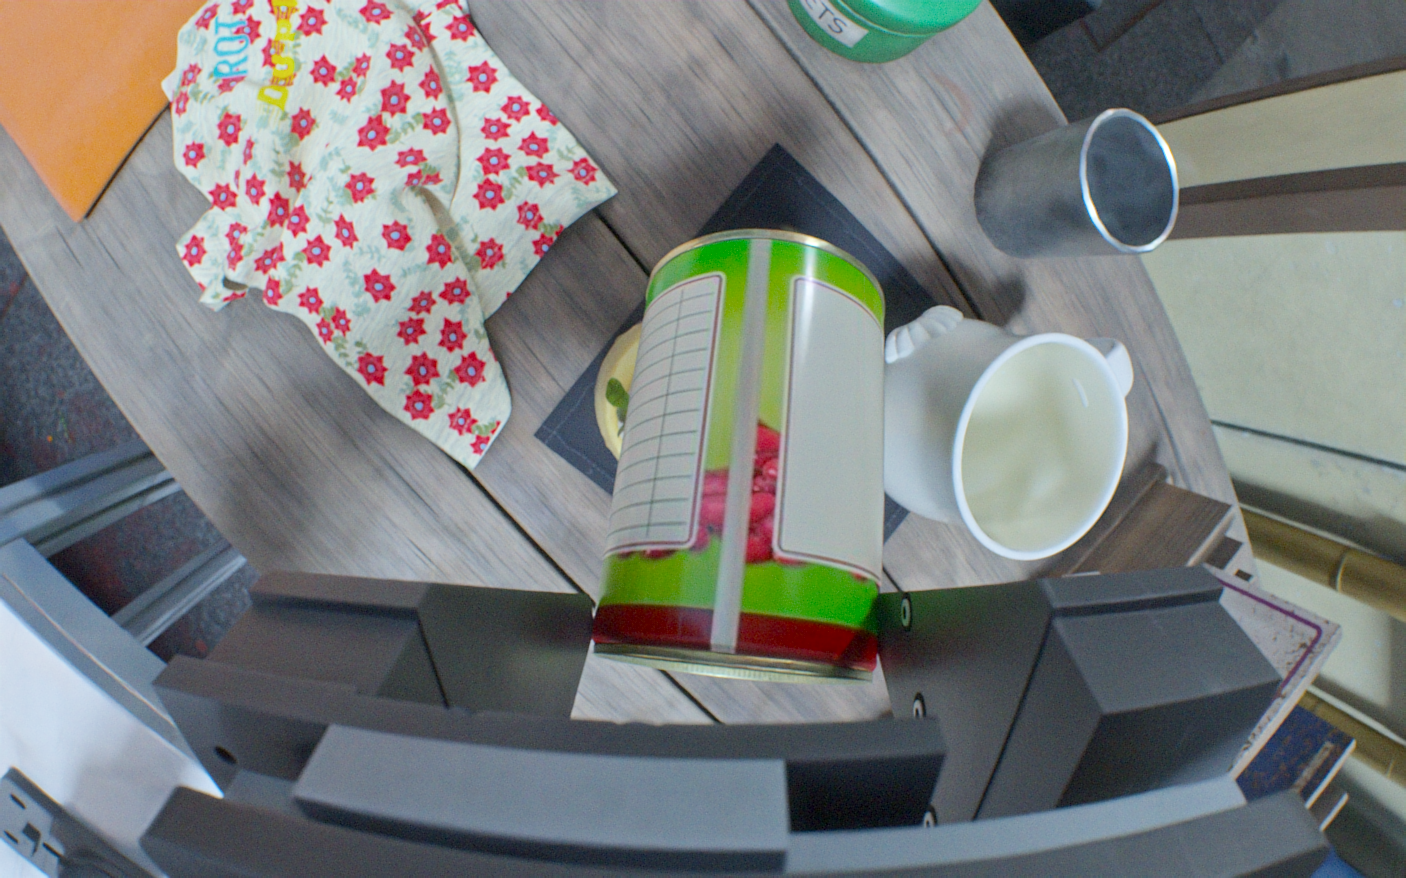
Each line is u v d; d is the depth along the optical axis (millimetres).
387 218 231
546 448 298
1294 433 439
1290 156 342
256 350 267
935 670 103
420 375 275
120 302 250
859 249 304
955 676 93
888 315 312
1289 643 222
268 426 274
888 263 308
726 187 290
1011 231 290
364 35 229
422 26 241
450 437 287
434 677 72
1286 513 503
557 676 125
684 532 140
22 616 236
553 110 272
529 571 307
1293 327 380
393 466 288
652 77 276
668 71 276
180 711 53
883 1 229
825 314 161
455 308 269
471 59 258
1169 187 239
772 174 292
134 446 429
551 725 52
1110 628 62
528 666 107
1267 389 444
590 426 299
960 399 212
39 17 204
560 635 129
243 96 221
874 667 147
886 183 302
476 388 277
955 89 299
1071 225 247
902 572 340
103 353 252
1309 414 410
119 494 382
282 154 232
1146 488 346
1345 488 407
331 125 245
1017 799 67
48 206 232
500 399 282
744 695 338
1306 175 309
